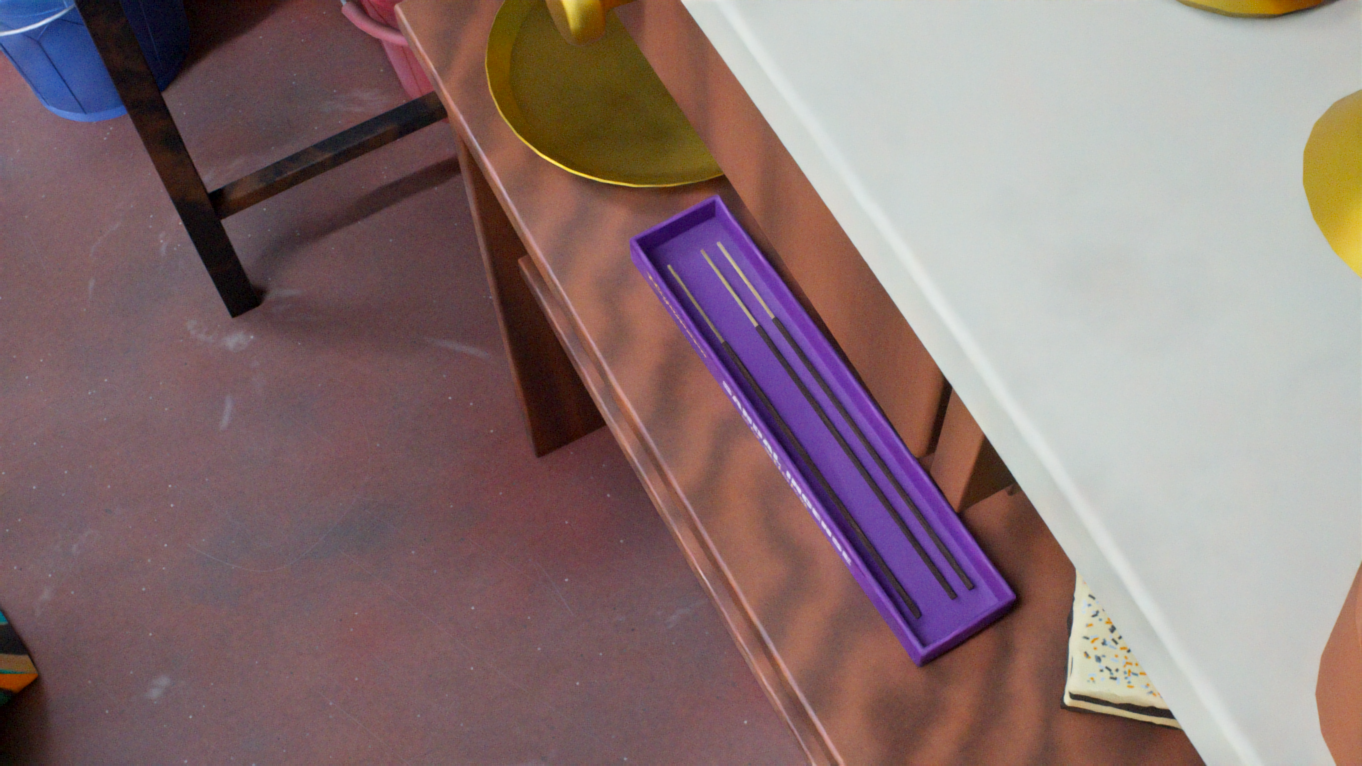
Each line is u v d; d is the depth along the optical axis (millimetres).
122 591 1373
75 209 1556
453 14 870
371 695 1332
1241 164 364
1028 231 356
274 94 1617
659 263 793
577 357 1114
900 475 742
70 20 1440
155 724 1318
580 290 790
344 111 1605
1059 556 726
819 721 693
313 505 1411
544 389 1331
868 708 695
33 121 1608
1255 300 348
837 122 369
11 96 1624
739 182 459
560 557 1389
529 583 1378
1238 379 339
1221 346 343
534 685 1337
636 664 1346
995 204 359
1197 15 385
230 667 1342
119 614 1363
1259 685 308
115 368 1474
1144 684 657
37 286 1516
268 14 1666
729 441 753
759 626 713
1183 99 373
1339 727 289
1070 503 329
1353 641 270
